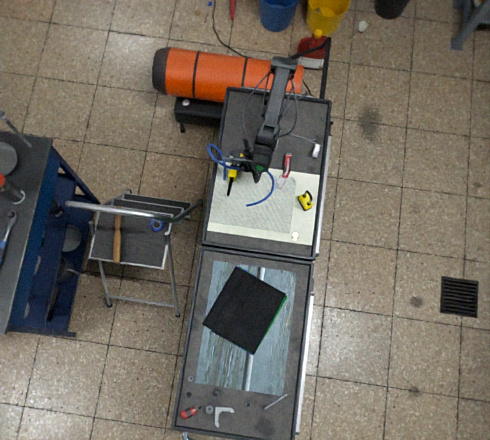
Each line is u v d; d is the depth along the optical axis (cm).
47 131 297.7
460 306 276.7
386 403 264.7
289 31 314.3
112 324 272.6
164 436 260.0
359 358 269.8
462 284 279.5
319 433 261.0
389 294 277.8
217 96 257.5
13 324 189.7
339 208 288.7
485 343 272.2
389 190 291.4
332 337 272.2
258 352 178.3
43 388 264.8
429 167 294.8
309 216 189.9
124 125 299.0
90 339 270.7
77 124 298.9
